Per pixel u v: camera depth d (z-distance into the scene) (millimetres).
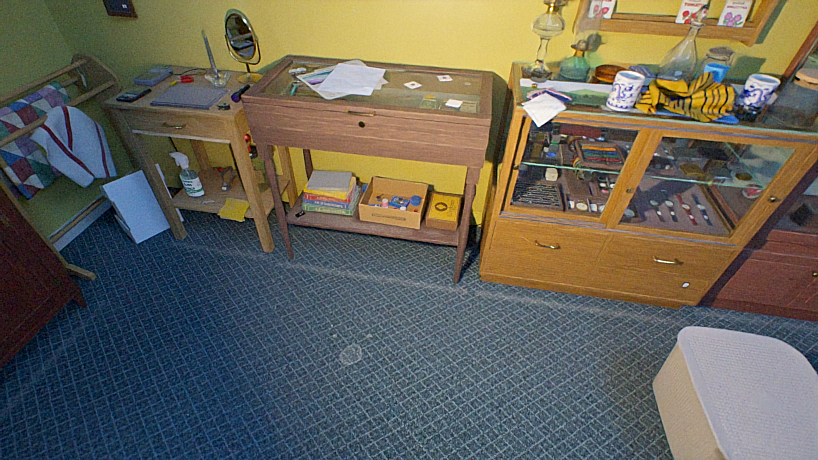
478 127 1423
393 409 1541
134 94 1708
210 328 1798
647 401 1581
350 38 1774
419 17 1668
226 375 1633
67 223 2162
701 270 1693
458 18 1644
